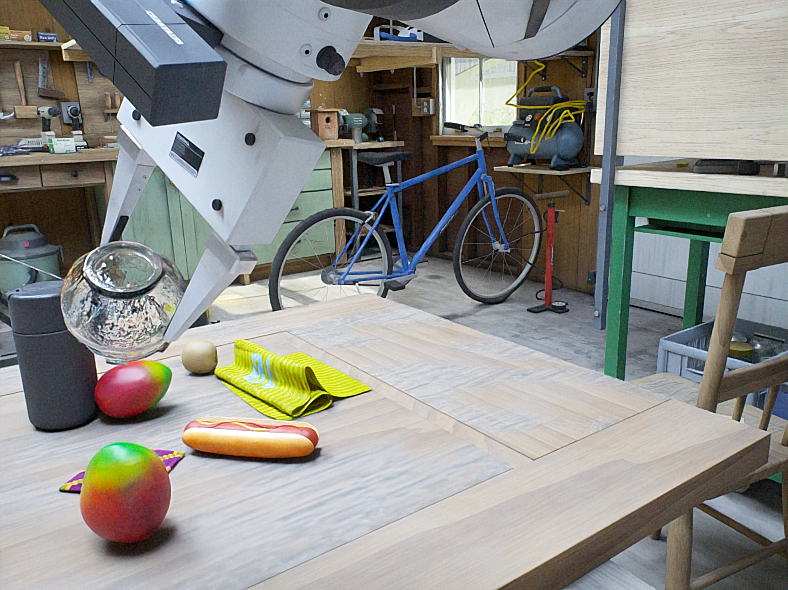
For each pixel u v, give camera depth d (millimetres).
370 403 831
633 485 618
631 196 1859
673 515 621
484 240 4757
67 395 773
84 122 4239
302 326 1110
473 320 3538
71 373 771
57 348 757
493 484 625
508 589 498
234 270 353
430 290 4157
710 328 2087
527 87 4074
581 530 555
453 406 792
